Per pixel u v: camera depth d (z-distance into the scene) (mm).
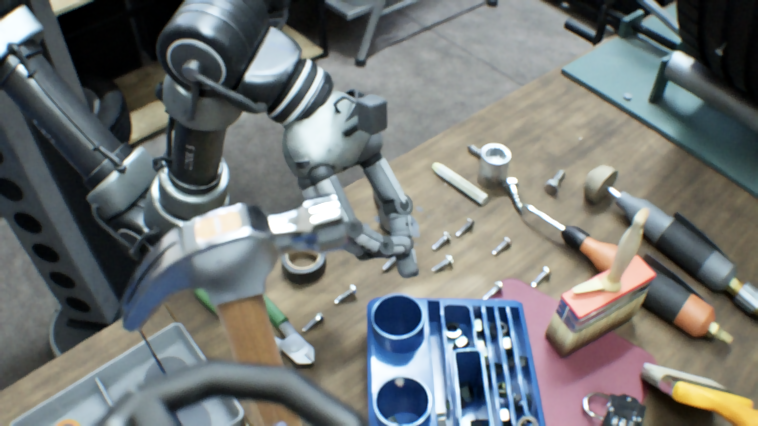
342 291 666
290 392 196
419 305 557
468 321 614
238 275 309
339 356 613
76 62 2319
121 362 581
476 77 2447
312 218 303
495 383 544
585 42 2636
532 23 2738
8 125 941
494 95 2366
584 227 723
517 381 559
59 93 672
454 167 794
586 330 579
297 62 490
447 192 764
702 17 625
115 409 190
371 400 522
